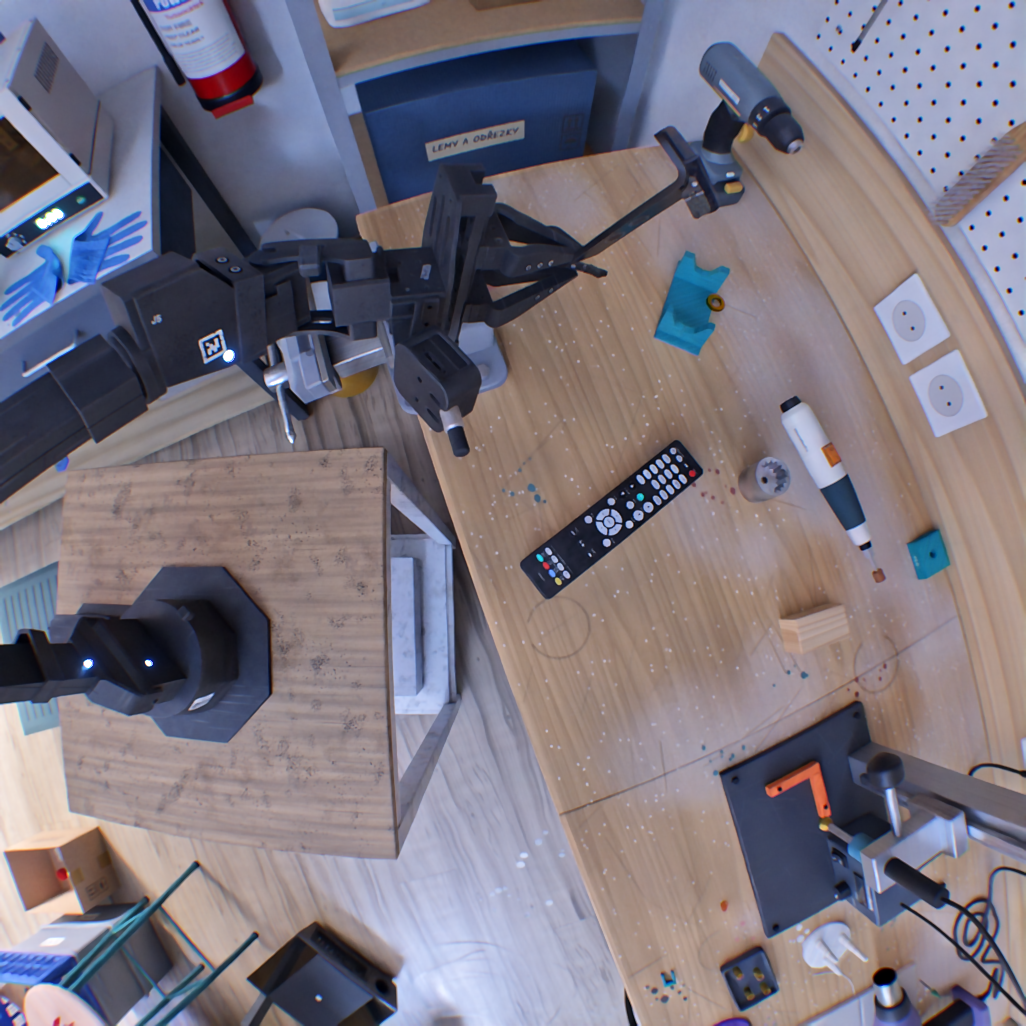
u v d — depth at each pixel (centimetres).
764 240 61.7
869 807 48.7
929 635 53.1
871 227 48.2
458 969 124.5
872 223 47.8
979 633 50.4
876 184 44.4
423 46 58.5
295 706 51.9
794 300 60.1
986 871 47.3
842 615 49.8
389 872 129.9
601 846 49.7
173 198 91.0
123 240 64.5
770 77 50.3
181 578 53.1
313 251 25.0
